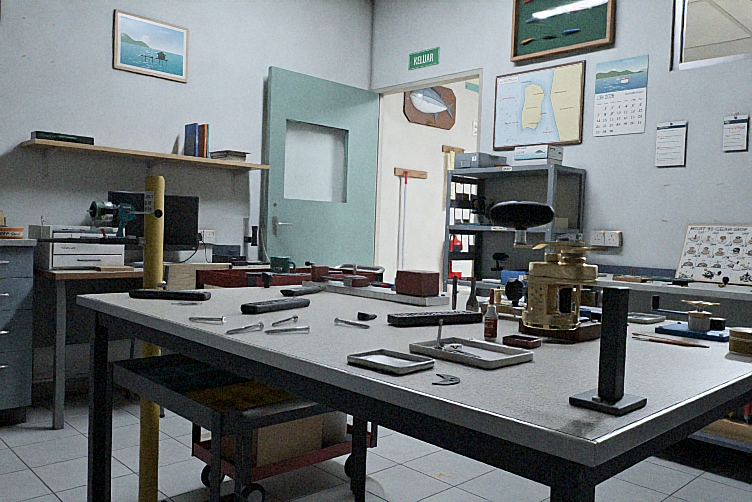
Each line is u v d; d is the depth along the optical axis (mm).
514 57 3970
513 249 4037
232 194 4194
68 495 2270
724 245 3075
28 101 3318
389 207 5228
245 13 4191
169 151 3873
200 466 2584
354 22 4858
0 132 3236
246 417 1238
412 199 5417
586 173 3673
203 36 3990
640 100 3438
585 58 3676
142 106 3742
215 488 1245
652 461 2828
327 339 1138
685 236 3225
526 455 711
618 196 3533
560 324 733
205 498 2285
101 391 1675
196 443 2369
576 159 3719
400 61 4765
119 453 2698
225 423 1243
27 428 2976
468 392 795
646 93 3419
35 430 2952
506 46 4074
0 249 2886
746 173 3067
